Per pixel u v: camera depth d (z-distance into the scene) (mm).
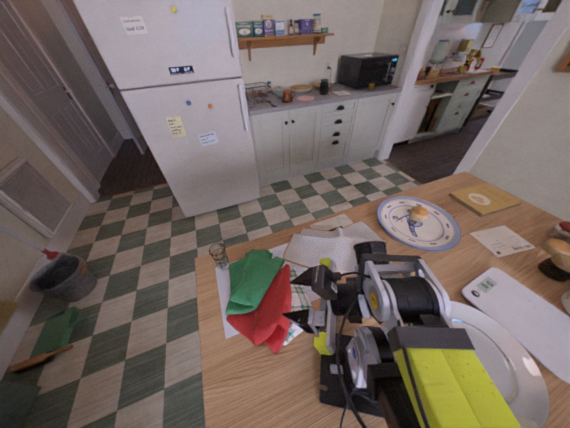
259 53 2044
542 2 2499
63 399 1073
